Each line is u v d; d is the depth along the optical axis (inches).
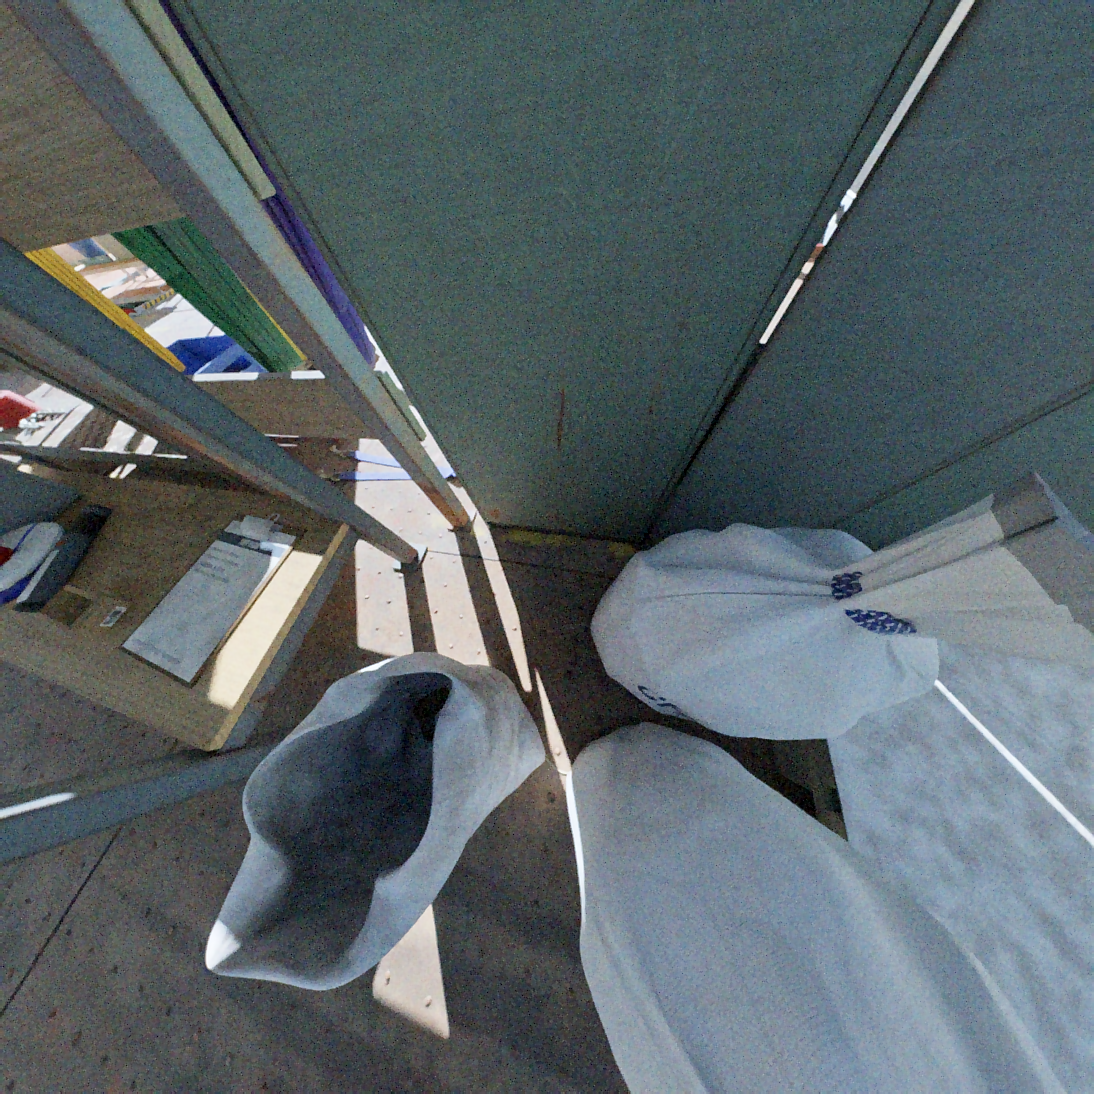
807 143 5.73
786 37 4.81
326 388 17.47
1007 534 3.77
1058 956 10.24
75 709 25.86
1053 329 7.24
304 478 16.61
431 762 20.46
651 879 8.11
